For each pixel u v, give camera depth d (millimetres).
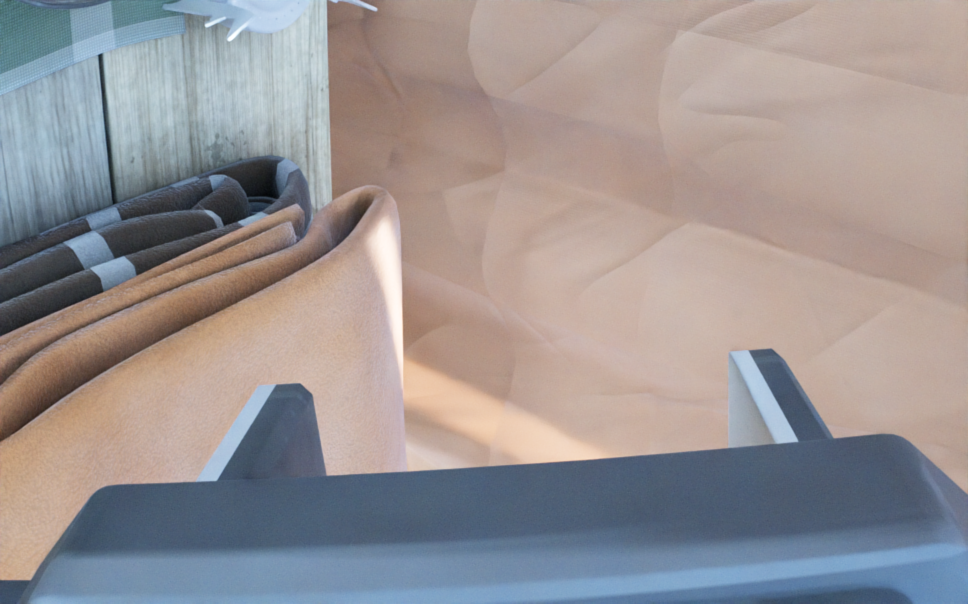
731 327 616
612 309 658
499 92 666
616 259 658
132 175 598
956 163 497
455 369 788
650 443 705
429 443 791
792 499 111
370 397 566
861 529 105
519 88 648
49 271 523
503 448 755
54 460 402
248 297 487
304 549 112
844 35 529
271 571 109
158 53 587
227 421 494
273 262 526
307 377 526
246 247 525
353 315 537
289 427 173
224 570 109
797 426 151
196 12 560
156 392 447
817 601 100
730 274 621
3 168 533
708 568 102
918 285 556
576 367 726
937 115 500
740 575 102
